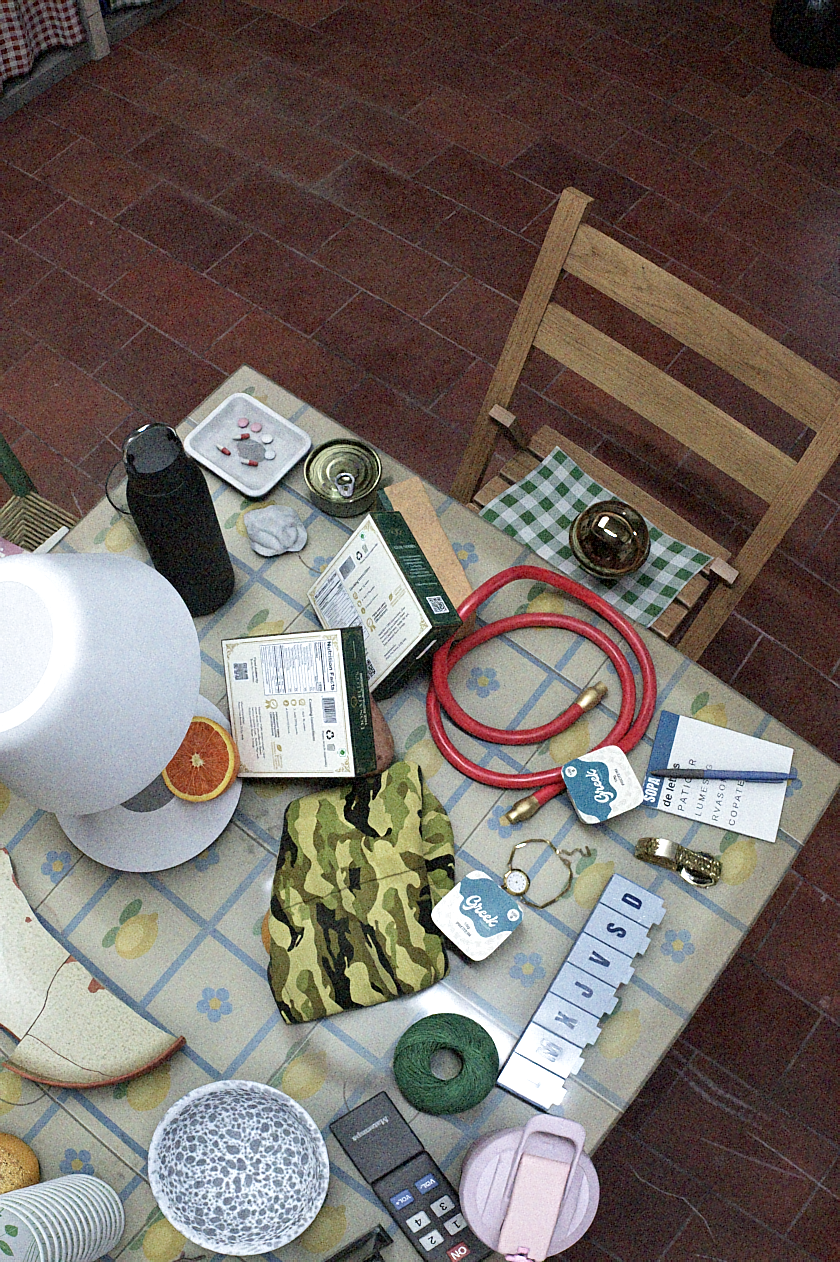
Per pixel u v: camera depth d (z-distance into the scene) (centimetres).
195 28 259.2
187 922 93.0
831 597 191.8
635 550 132.0
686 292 114.8
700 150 241.4
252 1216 81.4
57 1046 86.1
